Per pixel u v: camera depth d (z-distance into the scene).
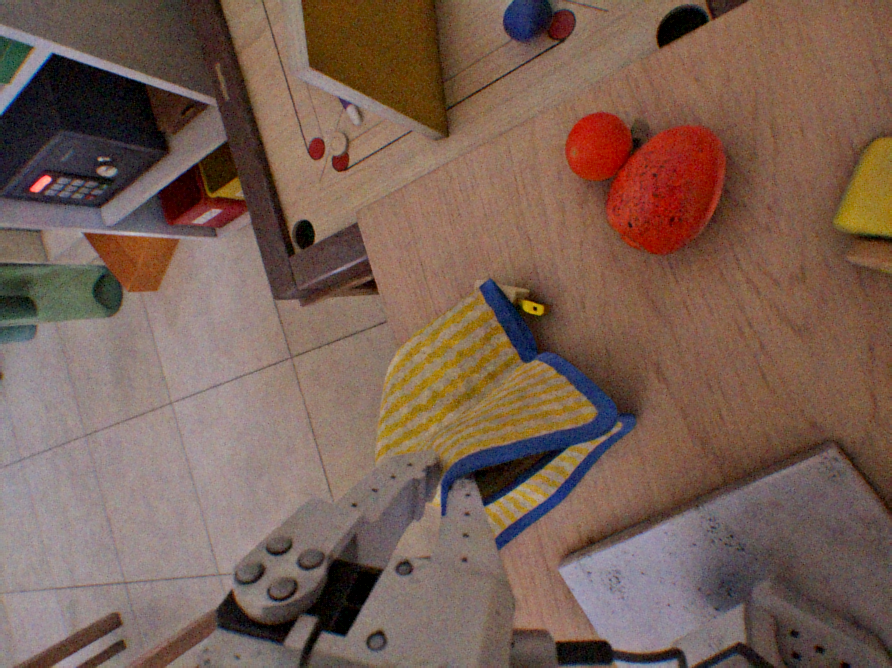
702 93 0.263
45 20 0.635
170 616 1.879
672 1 0.480
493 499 0.195
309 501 0.145
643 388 0.291
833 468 0.240
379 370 1.310
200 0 0.754
